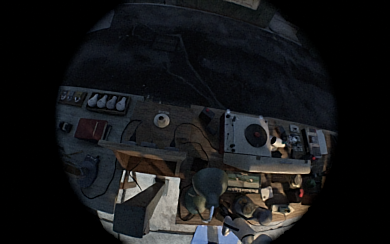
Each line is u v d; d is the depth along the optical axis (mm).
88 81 1674
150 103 855
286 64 2633
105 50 1944
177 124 830
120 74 1805
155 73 1911
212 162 797
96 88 1655
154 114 830
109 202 614
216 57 2276
